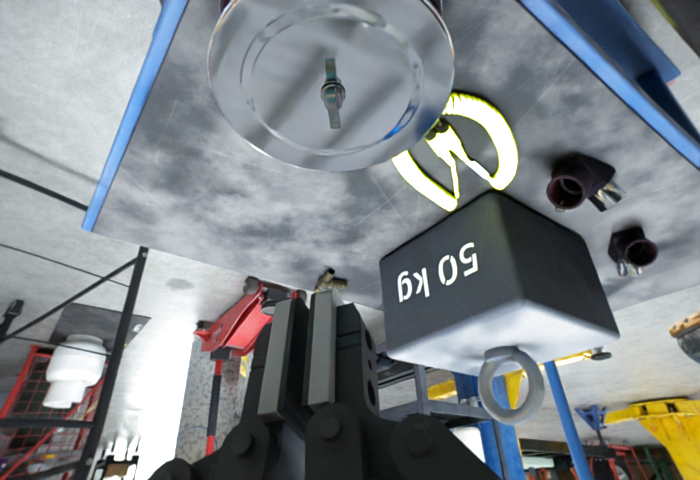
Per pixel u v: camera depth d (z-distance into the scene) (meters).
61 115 1.153
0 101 1.118
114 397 3.811
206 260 0.637
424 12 0.251
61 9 0.924
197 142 0.436
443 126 0.415
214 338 2.247
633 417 4.700
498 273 0.463
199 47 0.348
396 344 0.559
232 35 0.259
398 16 0.253
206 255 0.625
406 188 0.509
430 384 3.789
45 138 1.221
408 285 0.573
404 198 0.525
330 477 0.084
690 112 1.225
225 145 0.441
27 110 1.139
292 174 0.481
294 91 0.294
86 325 2.375
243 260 0.641
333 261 0.653
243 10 0.246
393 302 0.589
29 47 0.995
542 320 0.467
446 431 0.083
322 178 0.489
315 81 0.288
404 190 0.512
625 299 0.813
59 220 1.552
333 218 0.556
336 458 0.086
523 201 0.540
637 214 0.573
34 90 1.088
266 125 0.319
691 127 0.808
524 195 0.529
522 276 0.453
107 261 1.808
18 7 0.928
